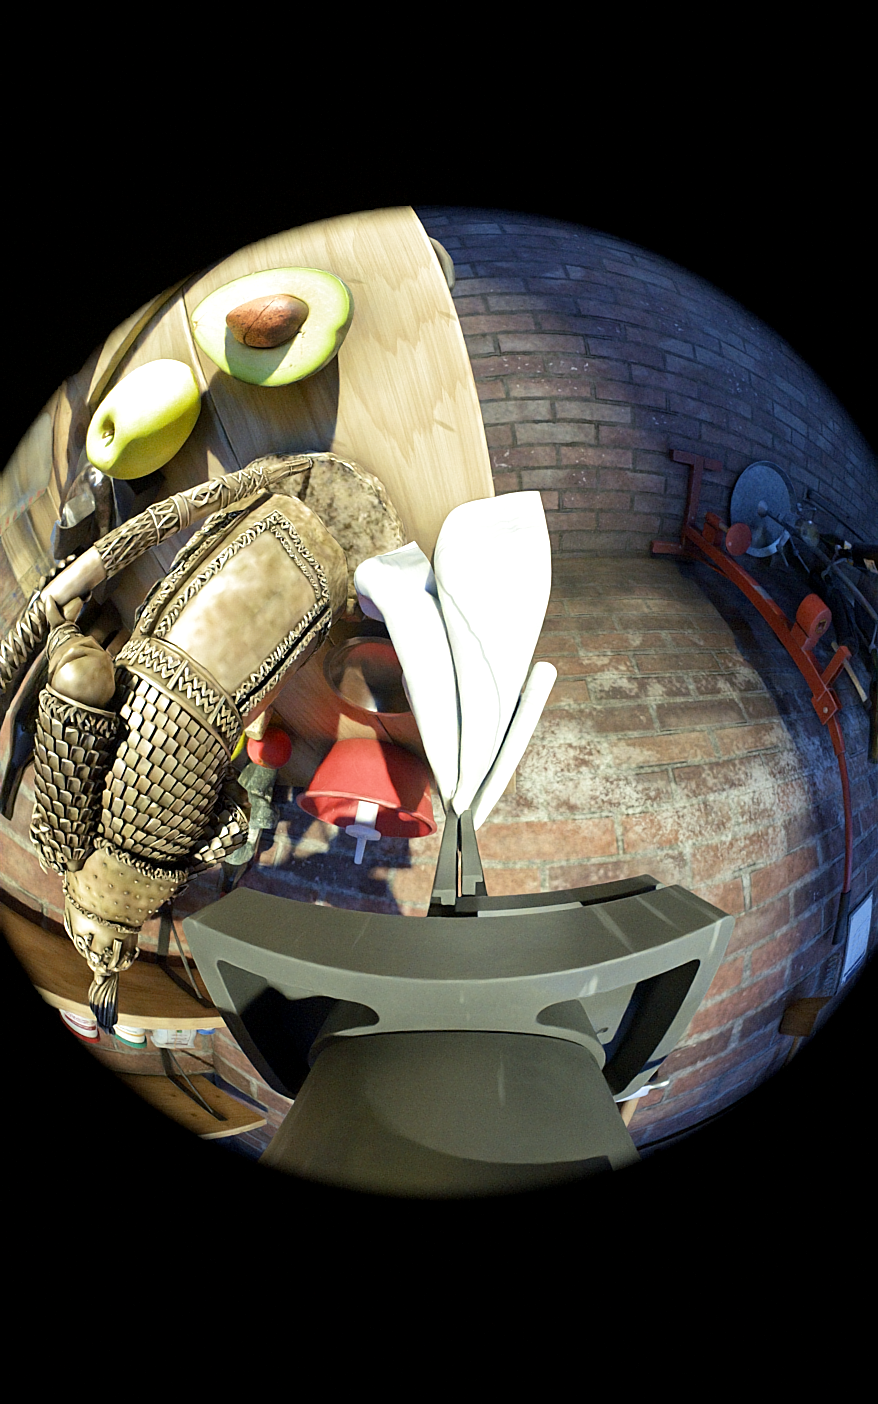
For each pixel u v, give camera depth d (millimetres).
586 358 408
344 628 243
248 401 93
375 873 480
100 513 89
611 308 215
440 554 159
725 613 676
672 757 485
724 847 352
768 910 239
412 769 383
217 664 86
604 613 767
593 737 558
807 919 167
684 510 720
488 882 439
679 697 558
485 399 583
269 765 362
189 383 56
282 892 475
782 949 167
